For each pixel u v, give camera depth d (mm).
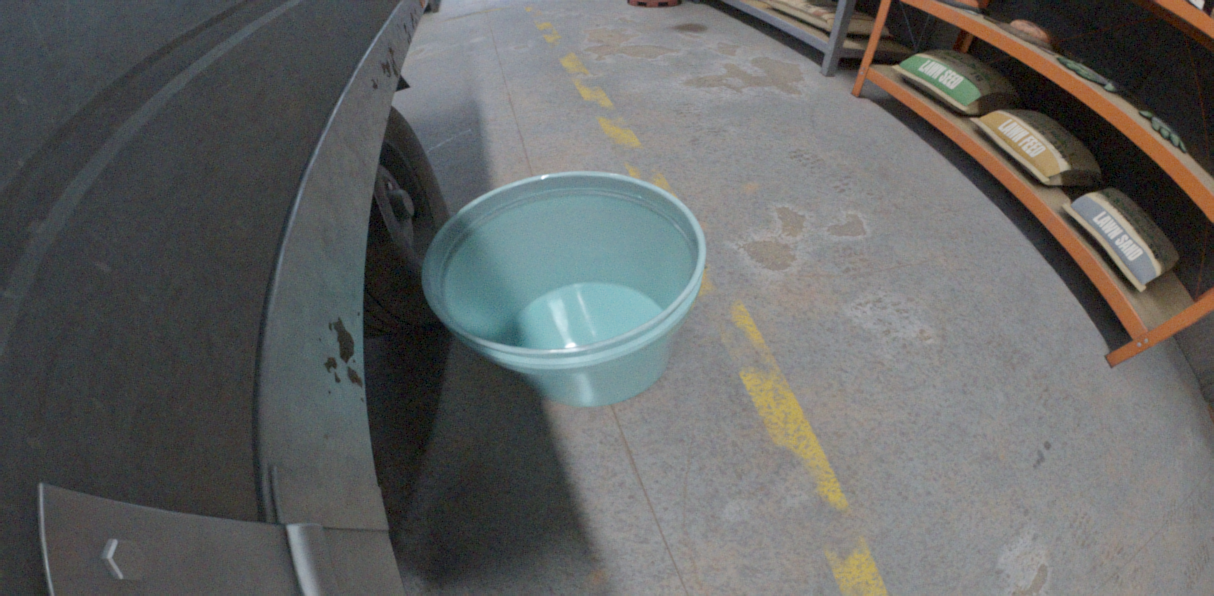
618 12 1631
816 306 768
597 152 992
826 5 1176
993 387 684
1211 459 551
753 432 660
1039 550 530
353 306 207
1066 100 775
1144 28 376
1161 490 543
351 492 145
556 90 1173
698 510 603
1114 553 498
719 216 877
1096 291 797
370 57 282
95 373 52
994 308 768
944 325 748
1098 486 572
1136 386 668
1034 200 769
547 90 1175
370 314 522
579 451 648
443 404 685
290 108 158
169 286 83
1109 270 658
